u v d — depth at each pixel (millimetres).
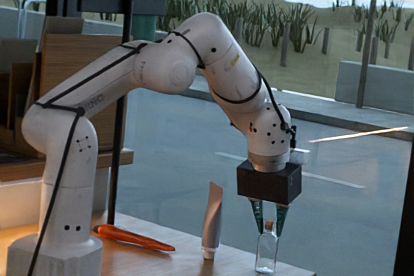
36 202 1932
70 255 1419
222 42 1536
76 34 1860
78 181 1433
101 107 1585
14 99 1879
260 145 1661
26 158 1824
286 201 1692
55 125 1427
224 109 1692
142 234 1940
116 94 1591
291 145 1761
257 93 1593
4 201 1859
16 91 1879
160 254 1817
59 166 1421
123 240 1864
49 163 1429
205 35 1516
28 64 1891
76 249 1450
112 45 1951
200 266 1770
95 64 1567
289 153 1696
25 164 1792
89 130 1428
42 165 1828
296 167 1709
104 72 1567
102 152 1983
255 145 1667
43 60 1806
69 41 1848
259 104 1611
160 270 1719
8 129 1884
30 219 1927
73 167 1423
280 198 1694
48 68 1816
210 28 1521
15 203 1884
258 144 1662
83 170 1433
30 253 1418
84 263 1434
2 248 1743
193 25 1519
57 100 1524
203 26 1518
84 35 1878
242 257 1858
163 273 1704
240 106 1603
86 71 1559
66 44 1843
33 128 1471
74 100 1542
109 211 1922
